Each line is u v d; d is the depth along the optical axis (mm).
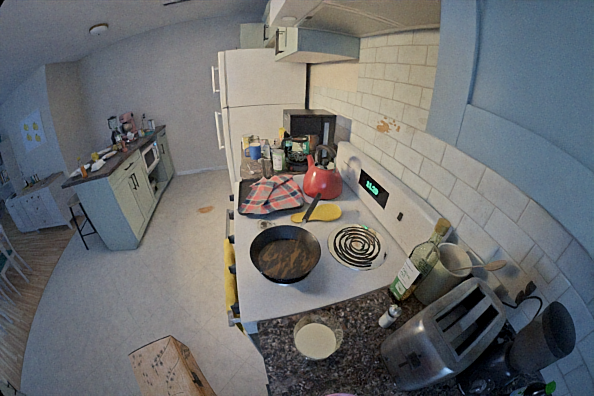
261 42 1787
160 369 617
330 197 899
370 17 441
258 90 1444
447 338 227
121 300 1110
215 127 2752
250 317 454
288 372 334
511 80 104
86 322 799
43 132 1020
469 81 153
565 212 67
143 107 2177
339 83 1081
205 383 746
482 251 398
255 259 580
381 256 640
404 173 712
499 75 116
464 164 444
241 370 907
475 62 137
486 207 386
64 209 1483
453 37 146
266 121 1614
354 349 381
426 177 603
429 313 277
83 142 1835
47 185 1138
